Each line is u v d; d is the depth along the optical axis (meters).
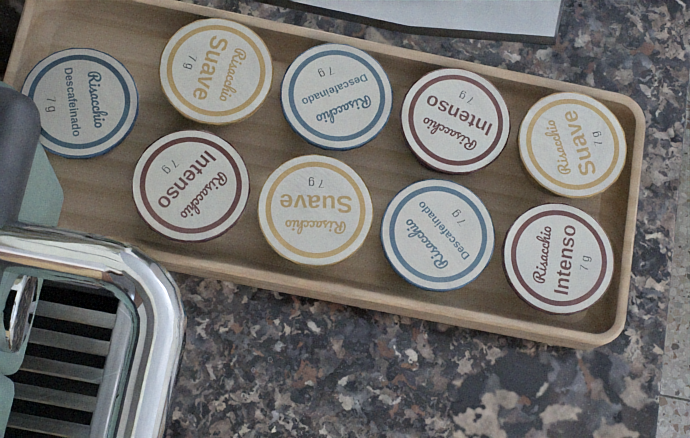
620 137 0.431
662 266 0.450
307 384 0.420
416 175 0.442
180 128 0.435
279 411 0.416
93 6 0.439
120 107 0.409
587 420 0.430
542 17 0.467
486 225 0.415
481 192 0.443
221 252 0.424
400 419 0.421
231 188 0.407
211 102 0.414
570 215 0.420
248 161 0.435
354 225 0.409
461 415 0.424
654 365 0.439
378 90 0.423
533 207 0.419
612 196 0.448
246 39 0.422
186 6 0.430
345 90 0.422
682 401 1.368
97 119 0.407
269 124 0.440
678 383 1.374
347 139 0.417
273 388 0.418
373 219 0.435
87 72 0.411
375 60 0.427
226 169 0.408
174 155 0.407
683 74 0.473
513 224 0.417
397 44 0.461
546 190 0.423
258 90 0.418
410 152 0.444
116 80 0.412
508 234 0.415
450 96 0.426
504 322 0.413
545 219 0.418
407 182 0.441
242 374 0.418
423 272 0.407
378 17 0.459
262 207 0.406
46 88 0.408
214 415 0.413
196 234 0.401
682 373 1.378
